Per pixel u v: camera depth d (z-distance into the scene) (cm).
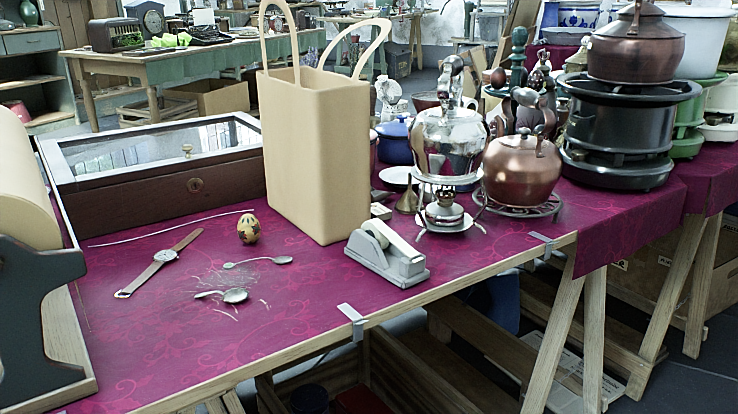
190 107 371.1
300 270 85.1
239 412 72.9
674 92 103.0
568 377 151.6
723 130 138.0
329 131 85.0
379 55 630.5
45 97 474.9
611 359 163.3
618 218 103.6
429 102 160.3
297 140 89.8
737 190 132.7
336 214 91.3
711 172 124.1
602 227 101.2
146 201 99.5
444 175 87.6
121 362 65.2
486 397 150.6
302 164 90.5
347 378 161.3
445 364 163.4
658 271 199.8
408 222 101.0
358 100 86.2
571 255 114.7
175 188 101.8
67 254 53.9
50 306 72.4
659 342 153.6
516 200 97.6
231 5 663.5
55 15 468.0
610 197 111.1
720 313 201.5
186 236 96.4
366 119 88.1
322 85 99.4
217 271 85.1
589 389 142.7
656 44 102.1
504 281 185.0
